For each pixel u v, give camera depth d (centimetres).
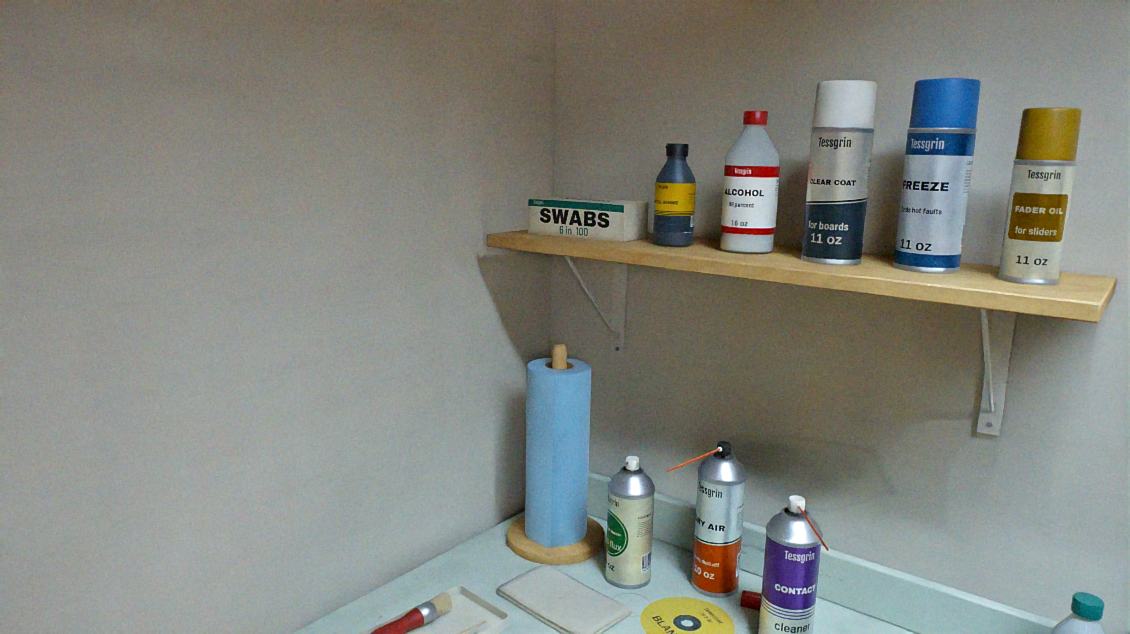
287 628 99.7
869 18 95.6
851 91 85.0
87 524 78.6
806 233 90.7
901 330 99.0
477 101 112.7
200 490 87.7
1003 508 94.9
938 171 82.0
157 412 82.6
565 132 125.8
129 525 82.0
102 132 74.6
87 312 75.8
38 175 70.9
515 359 127.8
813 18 99.7
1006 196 89.7
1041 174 76.1
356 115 96.8
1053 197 76.1
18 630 75.0
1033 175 76.5
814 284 84.4
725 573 106.7
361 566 108.0
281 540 97.1
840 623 102.2
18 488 73.3
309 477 99.1
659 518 122.0
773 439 111.9
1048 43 85.1
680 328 118.4
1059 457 90.5
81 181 73.7
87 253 75.0
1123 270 84.1
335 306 98.5
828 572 106.3
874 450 103.4
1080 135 84.6
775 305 108.7
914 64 93.4
